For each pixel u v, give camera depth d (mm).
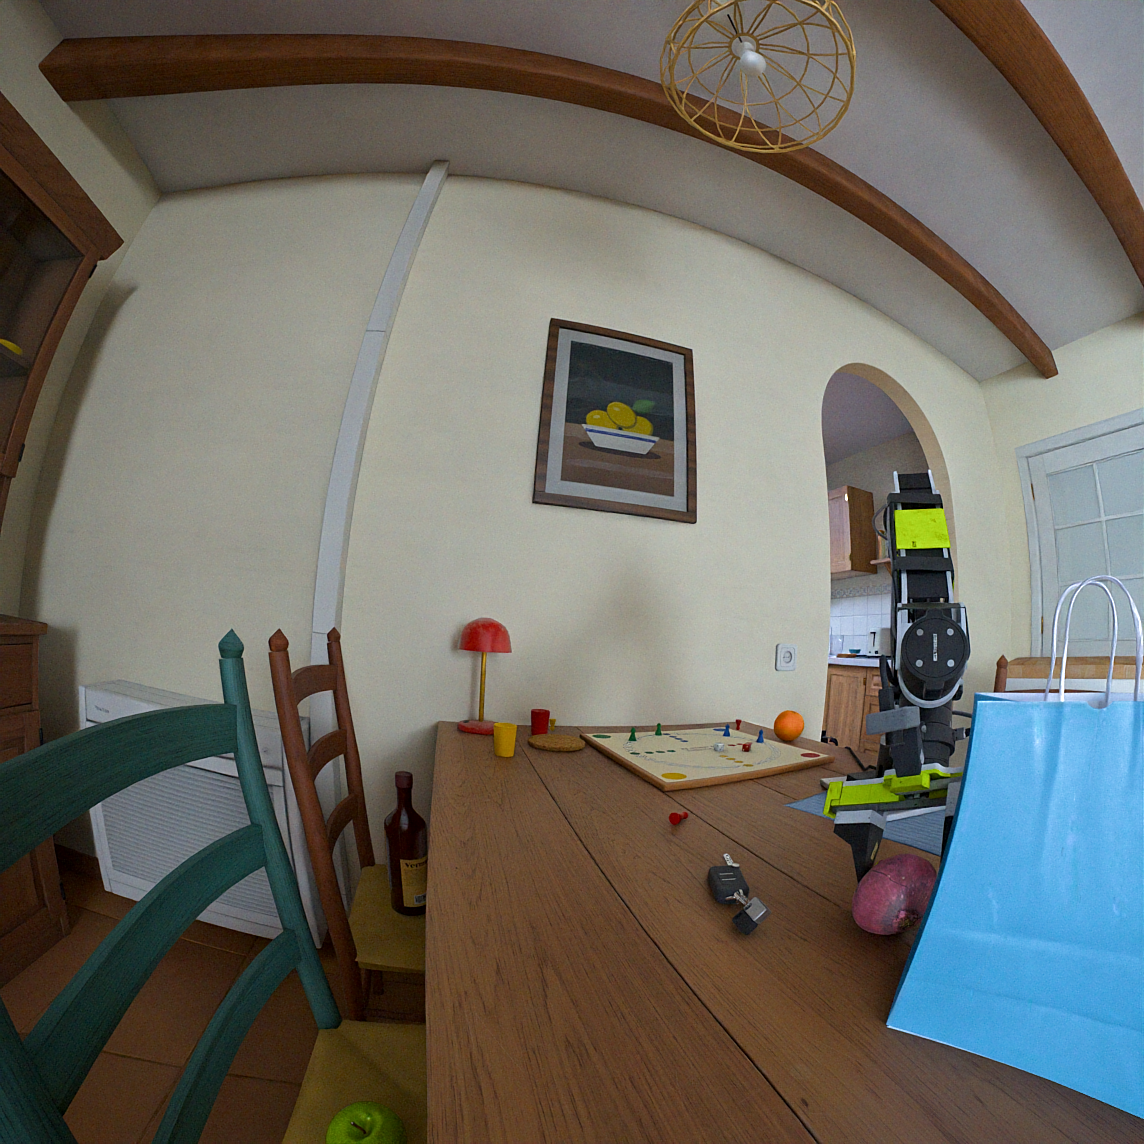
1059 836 123
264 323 1089
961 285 1223
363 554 1132
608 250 1393
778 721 1035
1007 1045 98
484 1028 181
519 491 1244
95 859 767
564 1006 209
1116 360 1102
